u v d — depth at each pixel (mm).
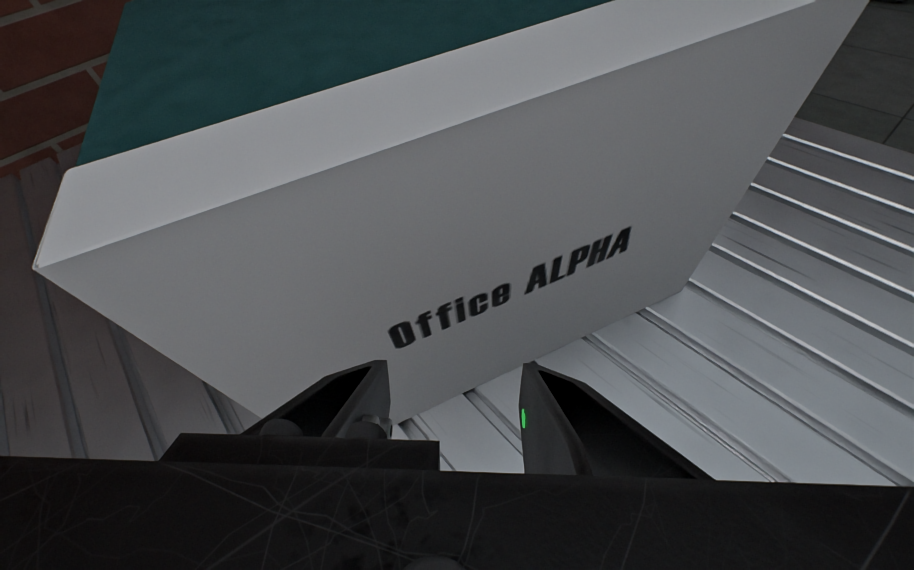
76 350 348
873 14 2366
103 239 105
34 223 469
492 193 150
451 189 140
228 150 126
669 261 265
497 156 138
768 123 192
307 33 181
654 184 190
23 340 362
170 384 317
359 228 136
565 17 159
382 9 189
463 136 126
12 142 591
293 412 76
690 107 160
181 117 145
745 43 147
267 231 122
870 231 334
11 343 361
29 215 501
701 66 146
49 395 323
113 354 341
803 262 323
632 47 138
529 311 235
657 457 67
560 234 189
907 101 1843
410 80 141
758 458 244
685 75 146
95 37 588
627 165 171
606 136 152
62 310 379
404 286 169
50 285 402
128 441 292
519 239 178
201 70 169
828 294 303
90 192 120
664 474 67
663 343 293
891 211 344
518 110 127
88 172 127
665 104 153
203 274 124
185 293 126
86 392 321
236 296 136
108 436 296
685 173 194
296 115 134
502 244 176
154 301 124
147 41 197
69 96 604
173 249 114
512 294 212
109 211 113
